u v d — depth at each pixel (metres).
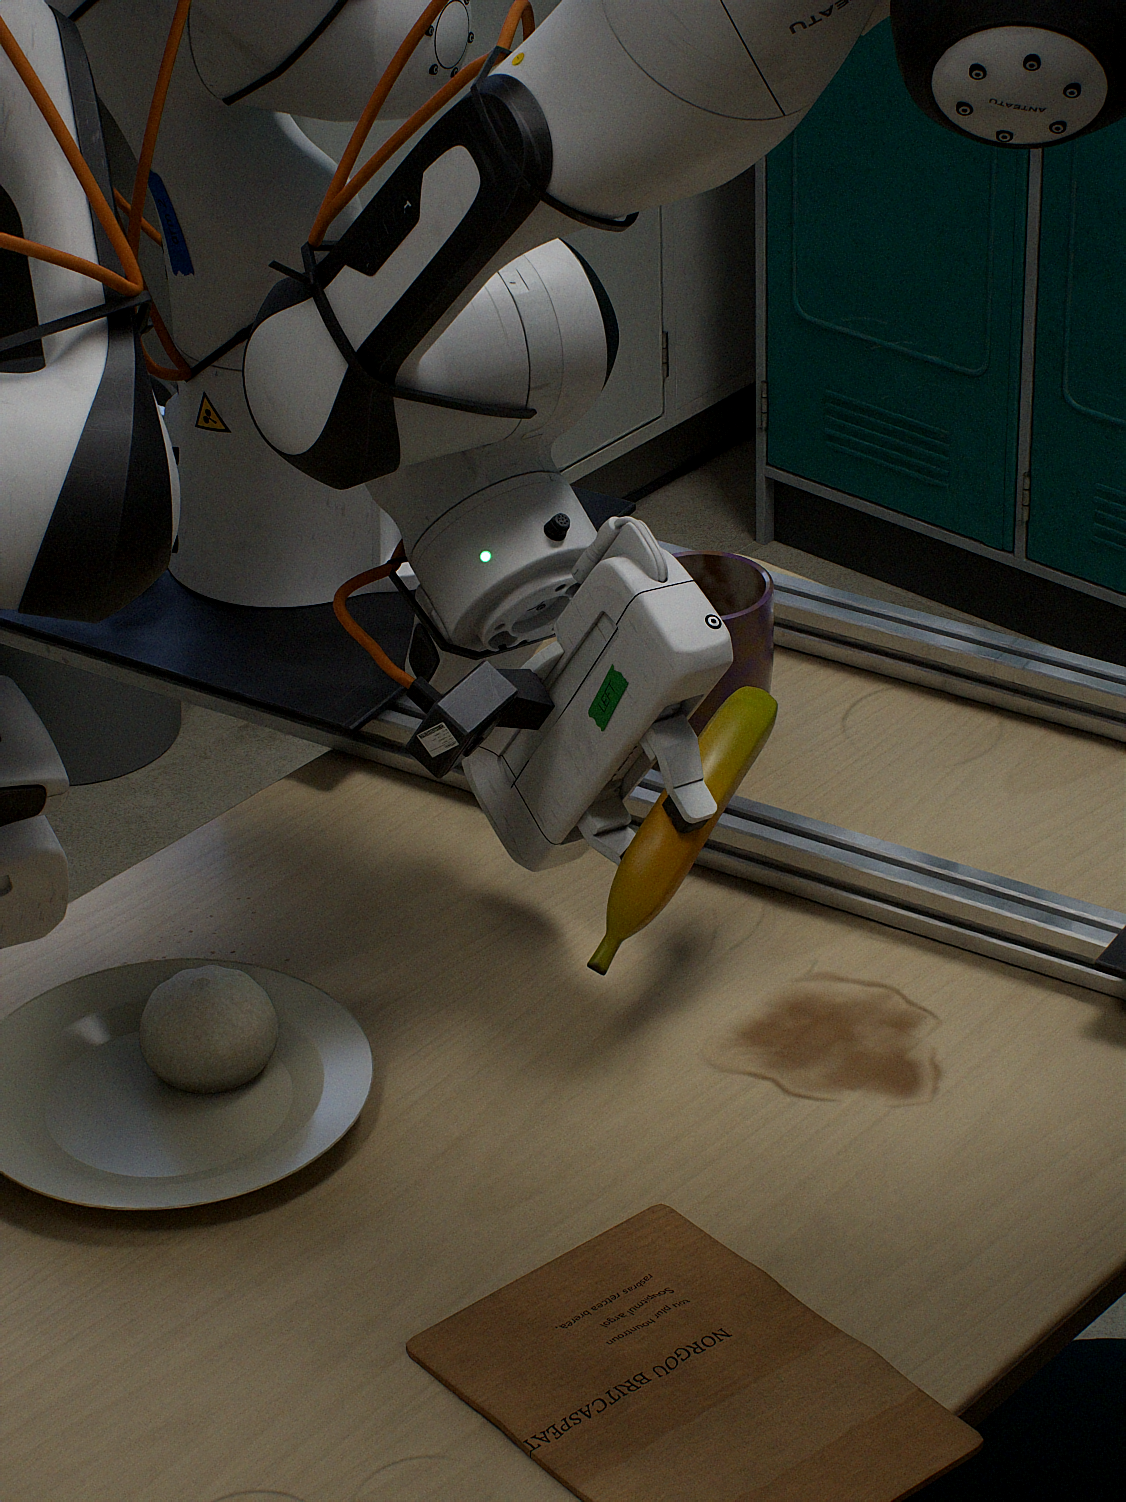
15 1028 1.762
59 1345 1.587
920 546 3.599
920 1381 1.551
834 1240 1.632
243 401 2.012
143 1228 1.654
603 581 1.702
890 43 3.338
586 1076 1.741
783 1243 1.631
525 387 1.707
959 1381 1.550
